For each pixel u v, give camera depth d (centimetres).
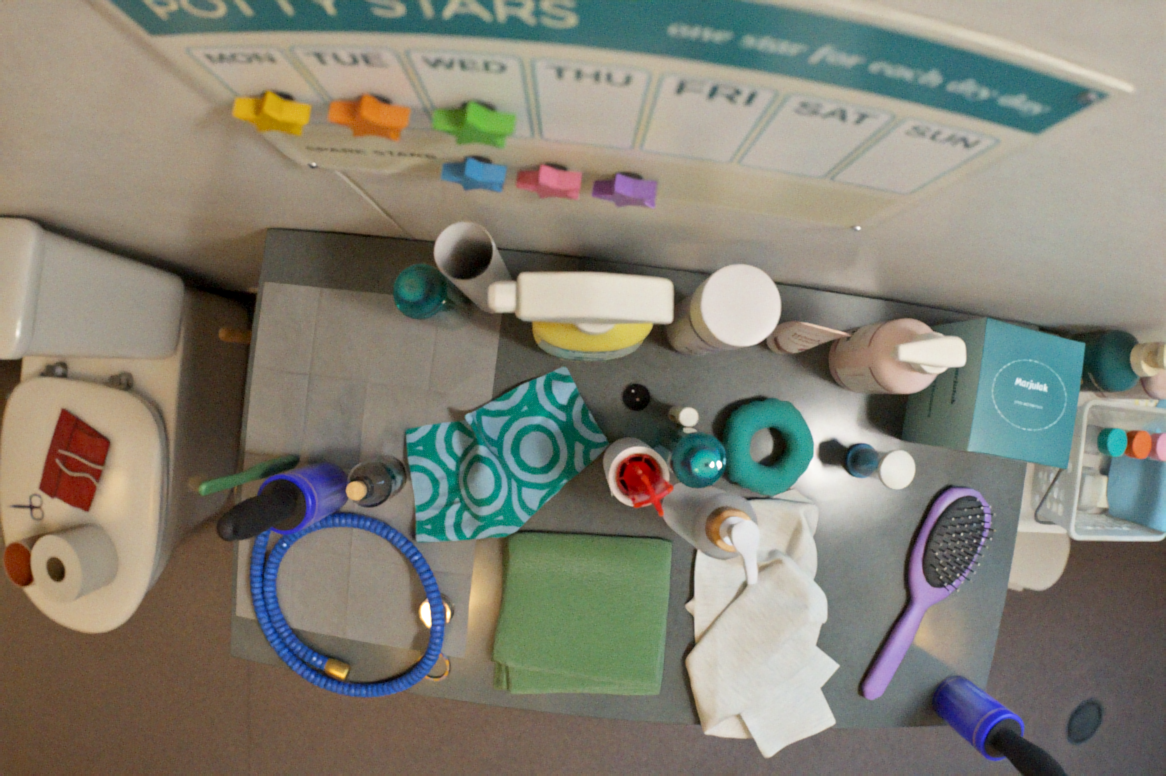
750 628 60.7
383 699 142.2
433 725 142.0
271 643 61.6
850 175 31.4
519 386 62.6
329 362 63.6
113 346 85.6
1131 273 38.8
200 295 118.8
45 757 141.2
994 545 63.2
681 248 55.5
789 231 45.3
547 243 60.2
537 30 21.7
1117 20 14.7
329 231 64.6
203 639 142.4
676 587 63.1
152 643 142.3
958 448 52.4
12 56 24.3
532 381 63.0
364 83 27.3
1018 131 22.6
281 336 63.7
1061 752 142.1
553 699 62.8
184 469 110.2
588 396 63.6
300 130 30.5
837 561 63.2
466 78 26.1
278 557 61.9
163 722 141.8
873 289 60.9
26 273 65.3
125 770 141.3
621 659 61.7
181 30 22.2
